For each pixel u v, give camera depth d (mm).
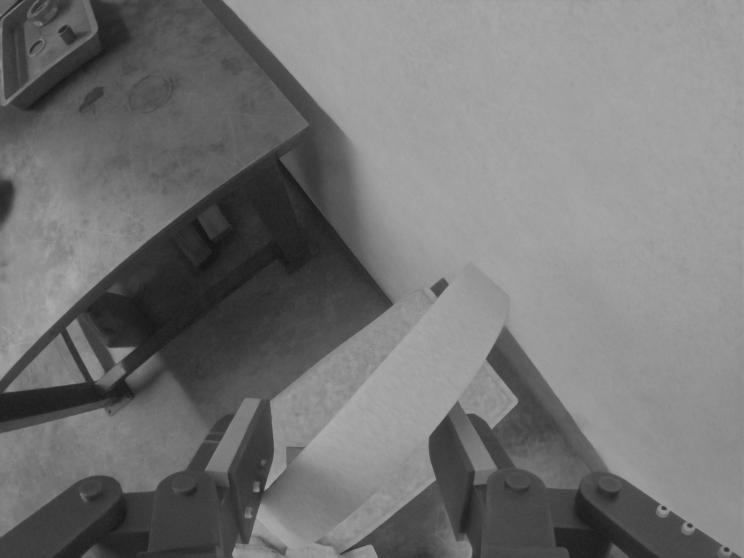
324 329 1360
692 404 268
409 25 292
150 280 1328
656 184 195
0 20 482
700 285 203
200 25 549
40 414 762
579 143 232
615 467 506
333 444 78
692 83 135
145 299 1313
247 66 540
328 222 1330
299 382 473
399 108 409
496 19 216
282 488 81
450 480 82
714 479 278
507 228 387
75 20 532
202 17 553
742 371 196
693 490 326
